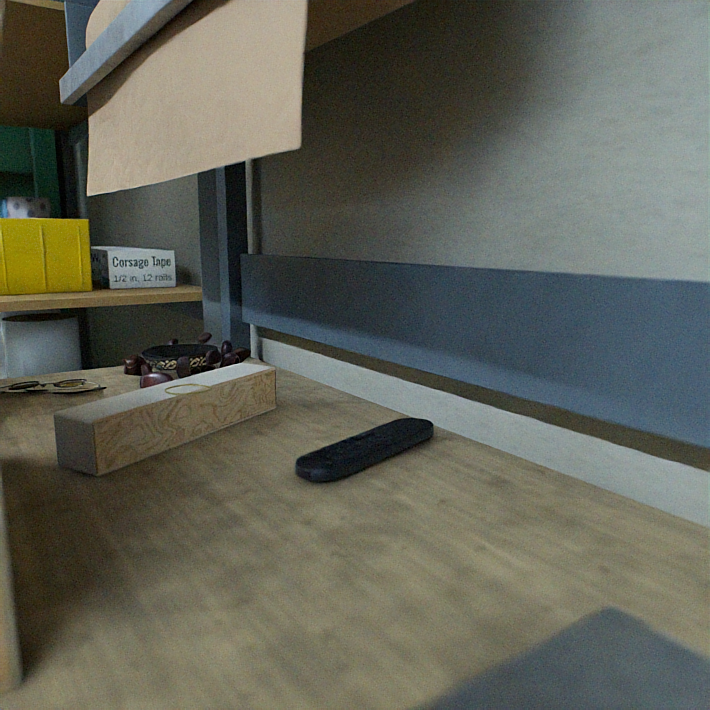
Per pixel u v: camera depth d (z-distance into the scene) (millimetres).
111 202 1795
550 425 574
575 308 492
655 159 468
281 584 366
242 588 362
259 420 689
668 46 451
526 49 554
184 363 802
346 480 521
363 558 396
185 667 296
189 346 900
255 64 406
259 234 1029
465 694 198
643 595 356
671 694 198
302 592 358
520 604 347
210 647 310
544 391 525
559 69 528
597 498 487
